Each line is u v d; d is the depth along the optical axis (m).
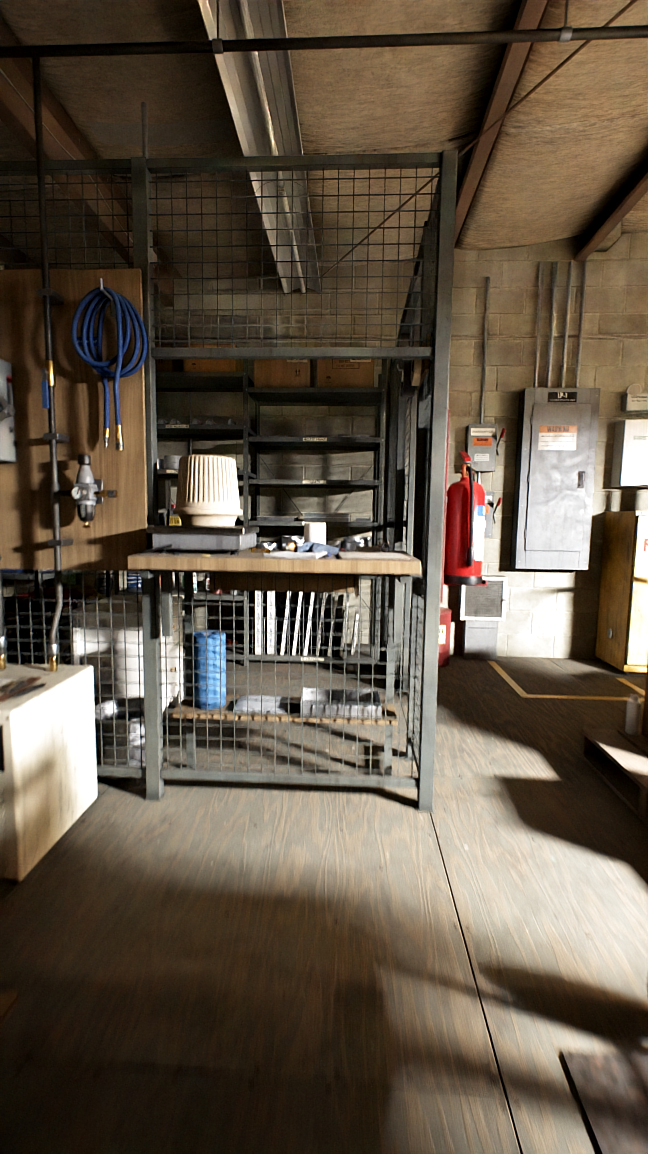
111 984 1.193
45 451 1.827
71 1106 0.948
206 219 3.075
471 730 2.652
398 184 2.909
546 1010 1.145
